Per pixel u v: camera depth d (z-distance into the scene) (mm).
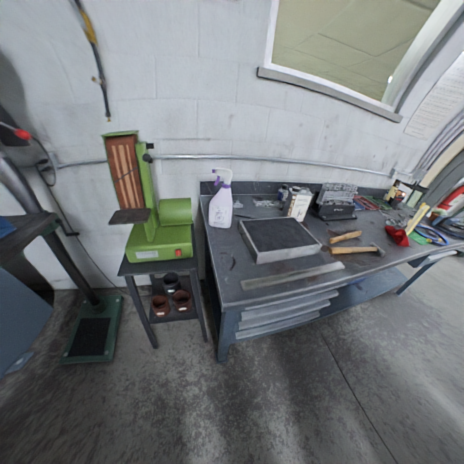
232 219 865
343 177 1246
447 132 1188
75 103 616
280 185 1150
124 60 573
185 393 849
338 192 943
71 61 535
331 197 954
